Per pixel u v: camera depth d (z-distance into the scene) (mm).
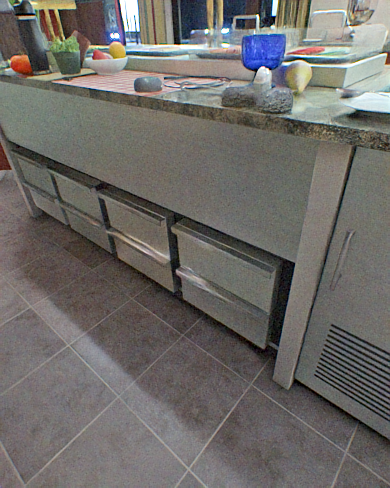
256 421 988
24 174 1876
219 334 1267
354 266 694
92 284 1540
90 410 1034
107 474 884
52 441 960
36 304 1441
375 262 657
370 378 818
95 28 3179
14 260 1723
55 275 1606
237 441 942
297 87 751
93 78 1138
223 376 1117
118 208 1294
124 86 966
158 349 1219
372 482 848
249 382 1095
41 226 2009
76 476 883
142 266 1401
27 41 1203
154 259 1241
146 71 1252
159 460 909
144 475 879
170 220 1125
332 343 846
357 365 826
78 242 1845
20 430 990
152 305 1411
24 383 1121
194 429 975
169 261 1215
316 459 897
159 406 1037
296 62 777
